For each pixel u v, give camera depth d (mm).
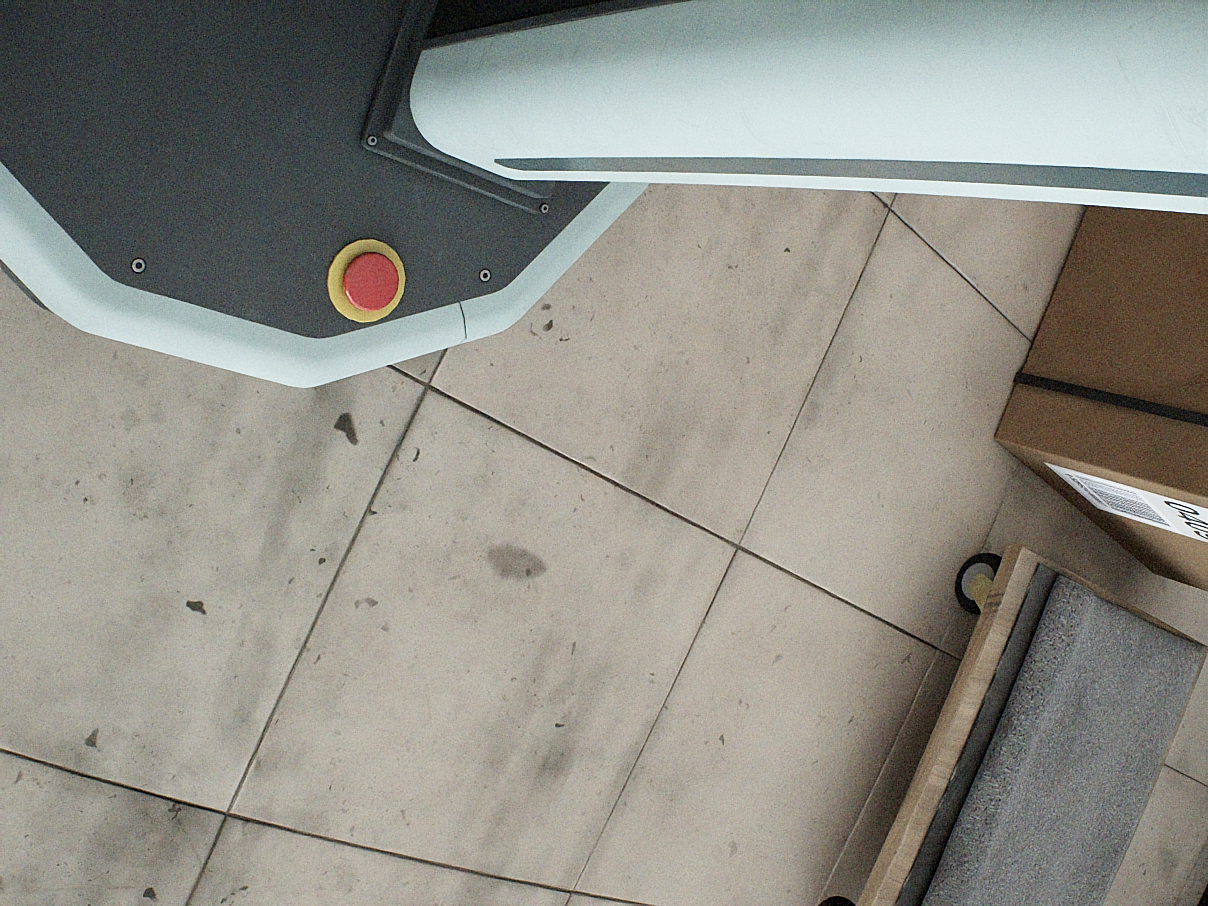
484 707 1058
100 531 828
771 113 403
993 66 316
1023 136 326
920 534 1369
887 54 347
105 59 545
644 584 1138
